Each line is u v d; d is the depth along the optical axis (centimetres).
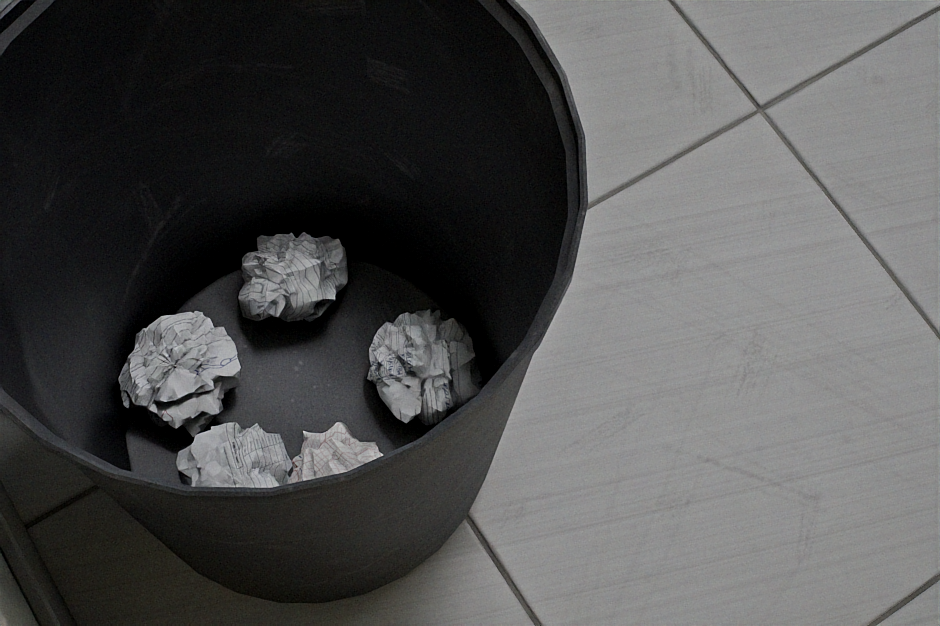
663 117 95.2
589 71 96.5
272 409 86.4
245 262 84.7
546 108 62.8
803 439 86.5
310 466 80.7
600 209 92.4
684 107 95.5
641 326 89.3
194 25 70.3
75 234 74.5
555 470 85.6
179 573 82.8
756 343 88.9
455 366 83.3
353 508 60.3
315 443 82.0
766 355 88.6
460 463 64.7
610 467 85.7
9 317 66.6
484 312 82.7
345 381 87.2
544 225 66.4
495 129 69.7
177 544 70.7
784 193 93.1
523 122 66.1
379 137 78.1
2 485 83.8
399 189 81.6
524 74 63.8
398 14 68.6
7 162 66.0
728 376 88.1
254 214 85.5
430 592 82.6
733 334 89.1
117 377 84.1
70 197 72.7
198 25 70.4
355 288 89.6
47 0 63.5
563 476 85.4
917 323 89.6
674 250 91.3
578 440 86.3
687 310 89.7
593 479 85.4
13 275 67.9
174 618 81.8
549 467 85.6
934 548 83.9
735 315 89.6
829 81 96.6
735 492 85.2
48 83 66.6
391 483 59.2
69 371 75.6
